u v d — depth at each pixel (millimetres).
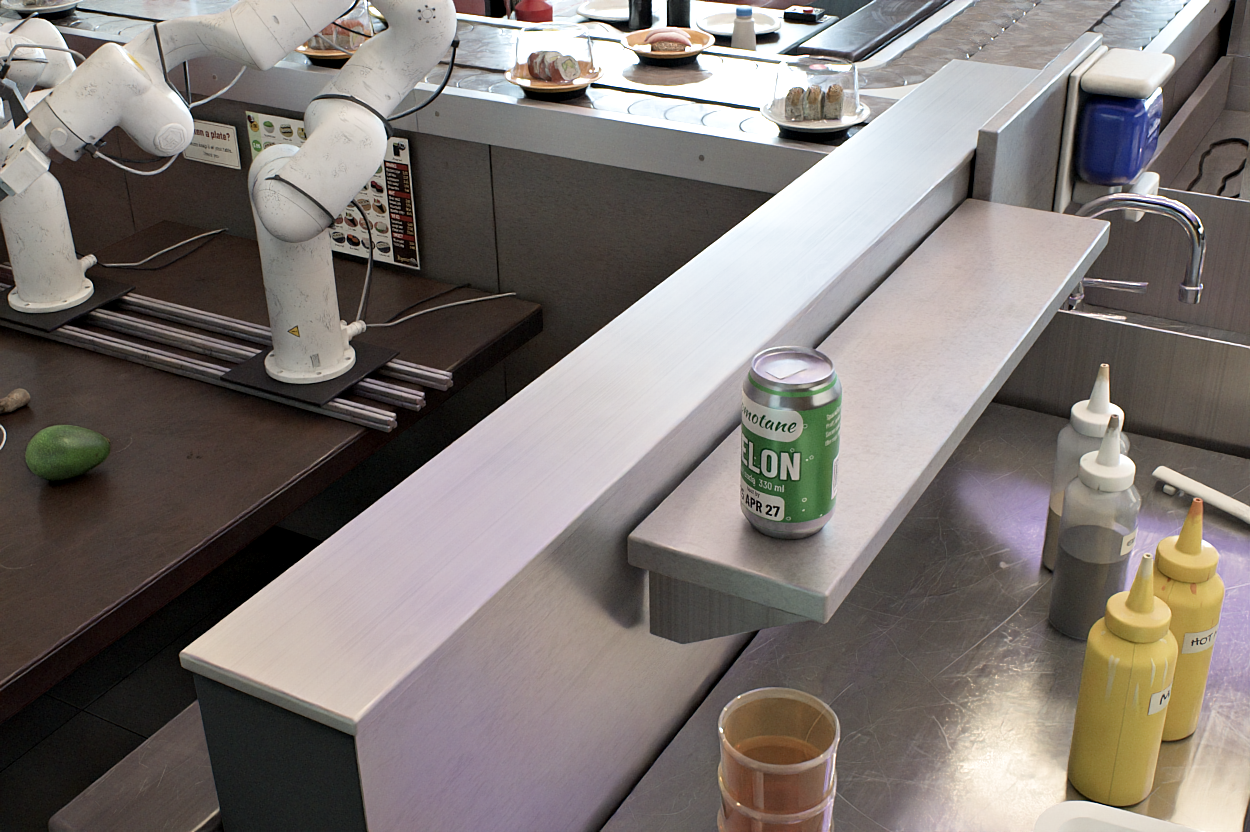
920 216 1489
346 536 967
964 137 1611
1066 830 987
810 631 1328
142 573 1748
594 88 2302
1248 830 1086
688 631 1103
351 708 820
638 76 2338
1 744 2611
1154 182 1863
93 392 2143
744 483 1037
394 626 883
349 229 2506
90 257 2418
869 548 1044
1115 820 983
